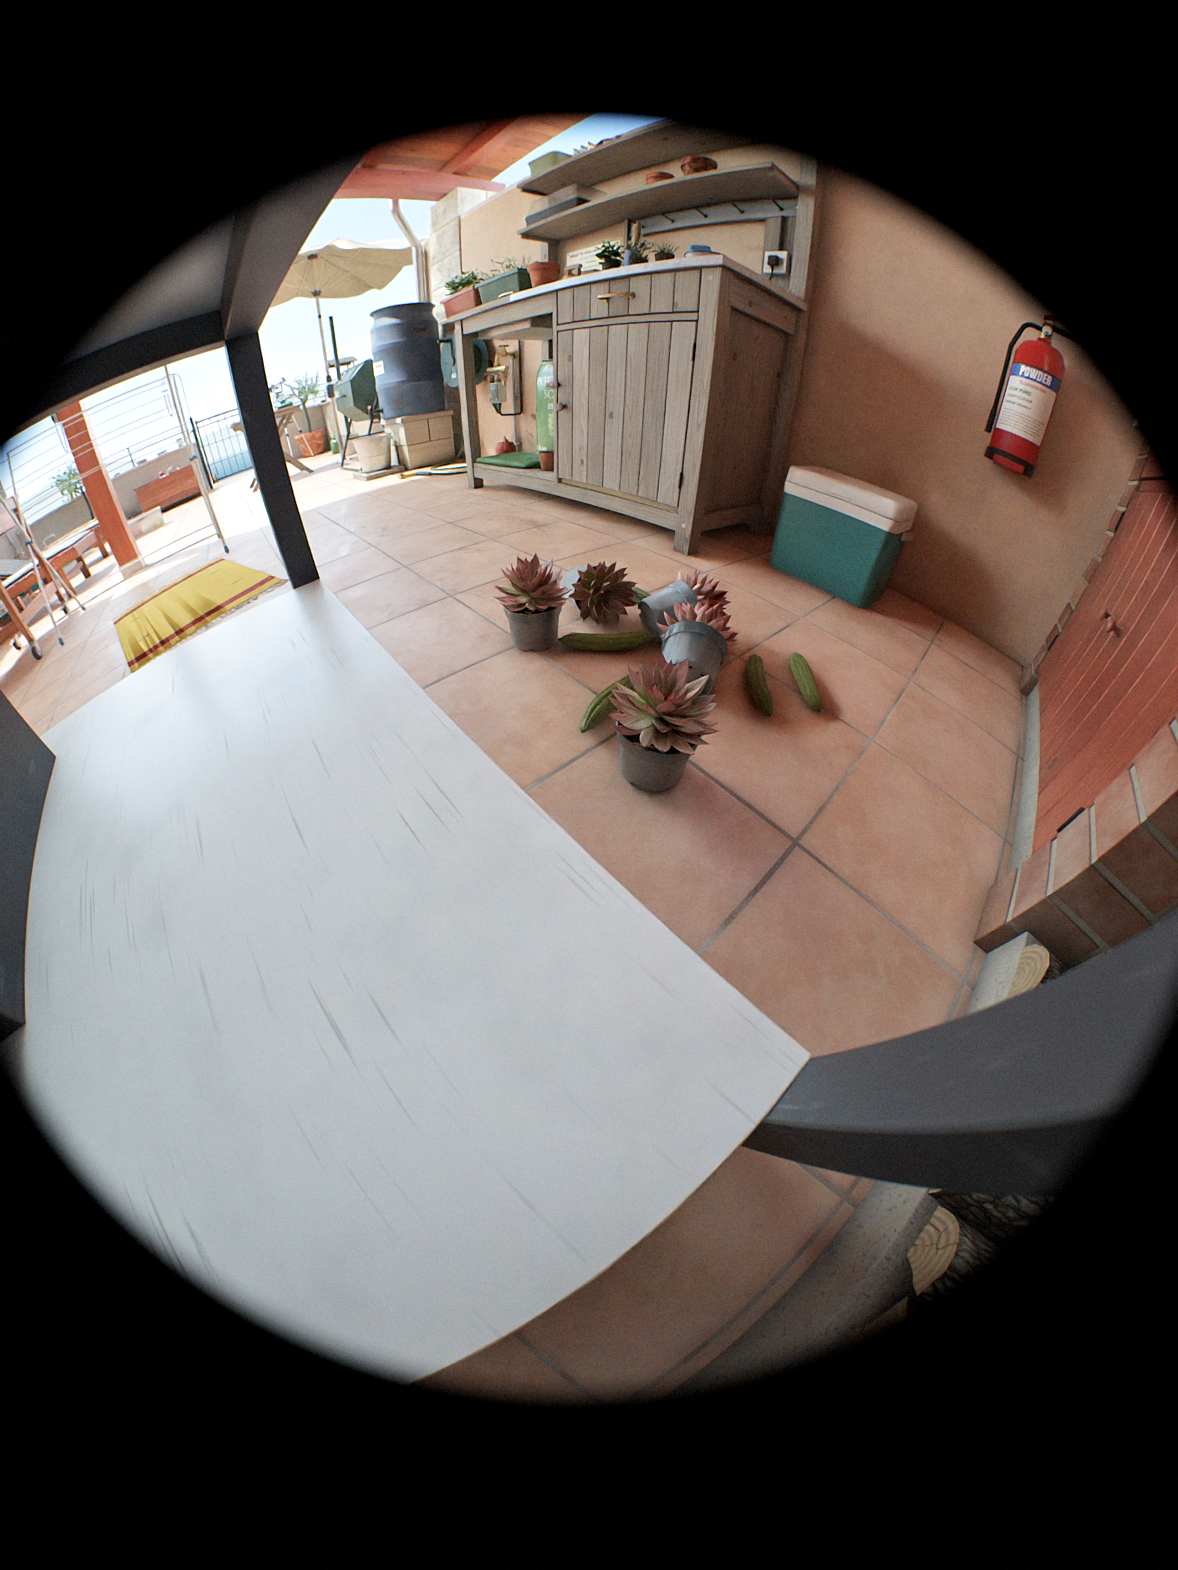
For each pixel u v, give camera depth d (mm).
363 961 222
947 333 593
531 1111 172
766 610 1009
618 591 847
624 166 689
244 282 159
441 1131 162
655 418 1023
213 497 3413
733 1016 205
